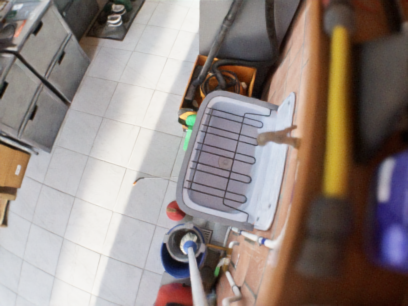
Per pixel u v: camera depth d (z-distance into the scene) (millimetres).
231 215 887
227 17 878
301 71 812
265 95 1572
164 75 1826
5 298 1339
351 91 215
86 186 1598
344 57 199
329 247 147
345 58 199
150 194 1594
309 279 171
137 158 1656
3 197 1413
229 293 963
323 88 215
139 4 2031
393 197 152
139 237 1519
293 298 167
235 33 1201
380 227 158
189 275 1237
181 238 1395
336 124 186
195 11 2012
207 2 1037
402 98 146
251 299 651
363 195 188
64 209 1551
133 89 1793
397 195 148
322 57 224
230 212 966
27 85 1231
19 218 1517
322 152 198
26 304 1344
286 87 996
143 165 1644
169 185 1612
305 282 170
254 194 908
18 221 1511
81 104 1759
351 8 213
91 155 1656
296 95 811
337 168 171
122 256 1483
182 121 1418
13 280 1387
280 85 1133
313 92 214
